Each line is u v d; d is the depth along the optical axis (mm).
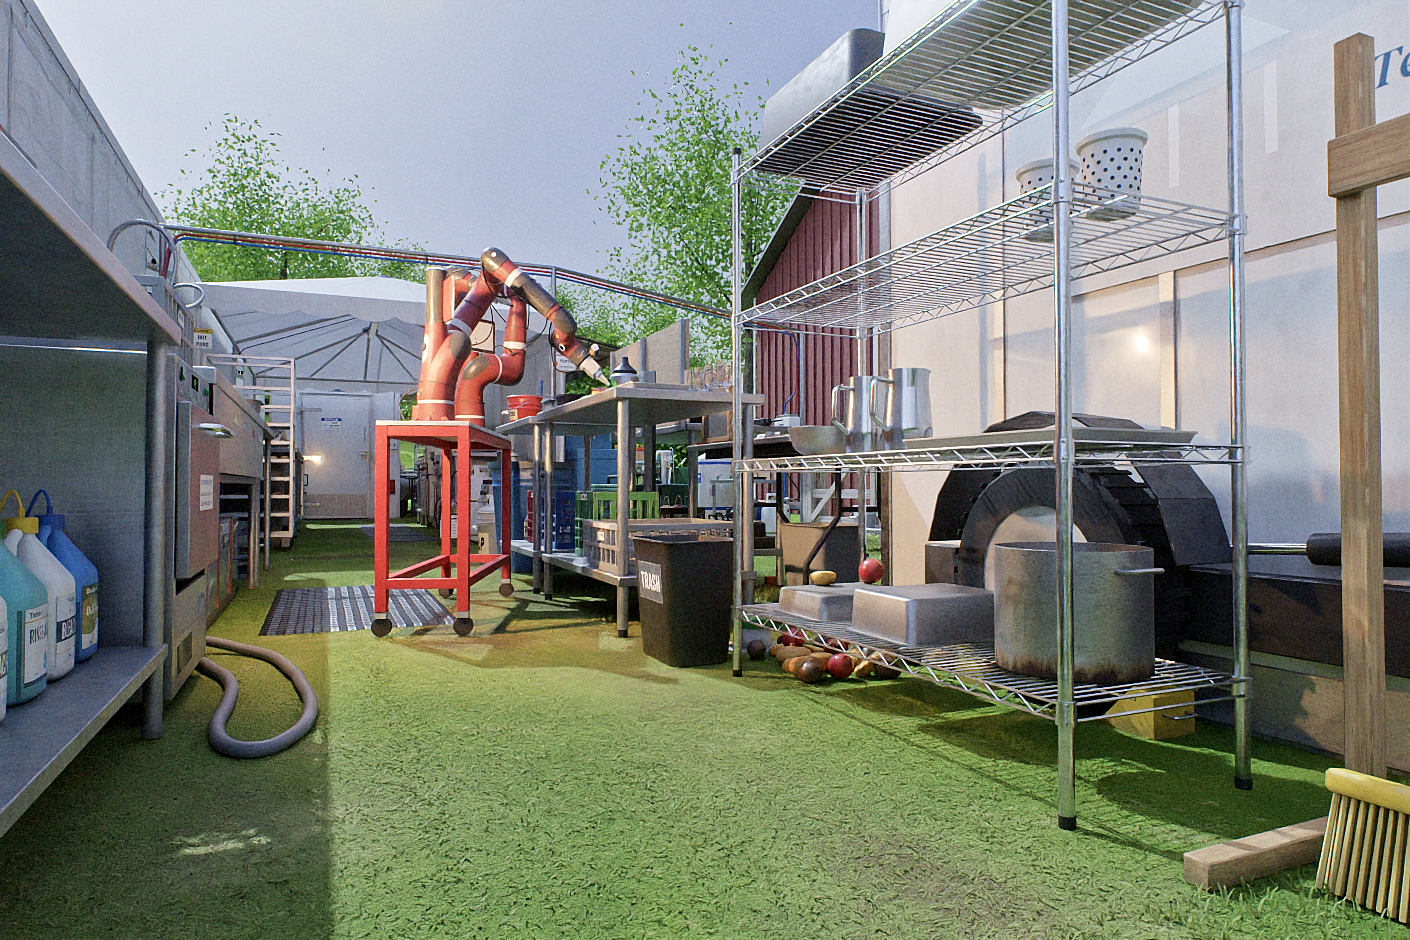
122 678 1532
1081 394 2283
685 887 1158
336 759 1701
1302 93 1764
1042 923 1062
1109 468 2047
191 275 7393
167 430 1941
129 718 2002
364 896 1133
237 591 4422
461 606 3084
